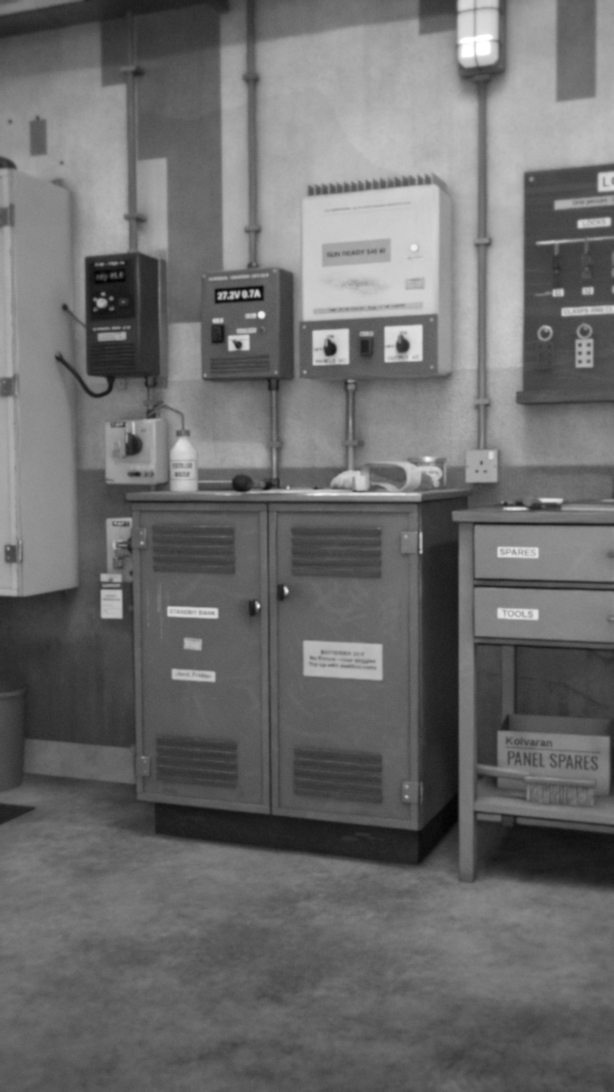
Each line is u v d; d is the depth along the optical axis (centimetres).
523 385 312.6
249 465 344.4
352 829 294.1
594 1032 202.8
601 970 227.6
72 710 371.8
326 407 334.6
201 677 300.5
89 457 364.0
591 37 302.2
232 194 341.2
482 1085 185.8
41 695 375.7
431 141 319.0
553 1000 215.1
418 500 275.6
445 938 243.7
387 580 280.8
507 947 238.8
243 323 330.4
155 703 305.9
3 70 367.0
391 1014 210.1
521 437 314.8
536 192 308.2
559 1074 189.0
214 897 268.0
